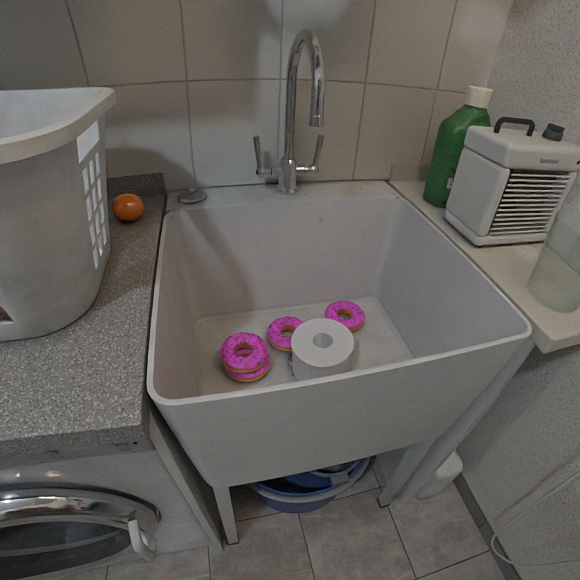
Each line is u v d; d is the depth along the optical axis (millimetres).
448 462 978
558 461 724
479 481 1008
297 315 948
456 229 734
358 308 929
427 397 528
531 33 669
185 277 824
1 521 460
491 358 496
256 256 850
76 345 428
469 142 624
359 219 858
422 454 798
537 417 781
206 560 920
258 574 901
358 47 699
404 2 656
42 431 330
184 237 774
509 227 648
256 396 399
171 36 608
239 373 749
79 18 553
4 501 465
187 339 738
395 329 918
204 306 898
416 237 801
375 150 872
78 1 539
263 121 763
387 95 784
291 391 409
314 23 651
